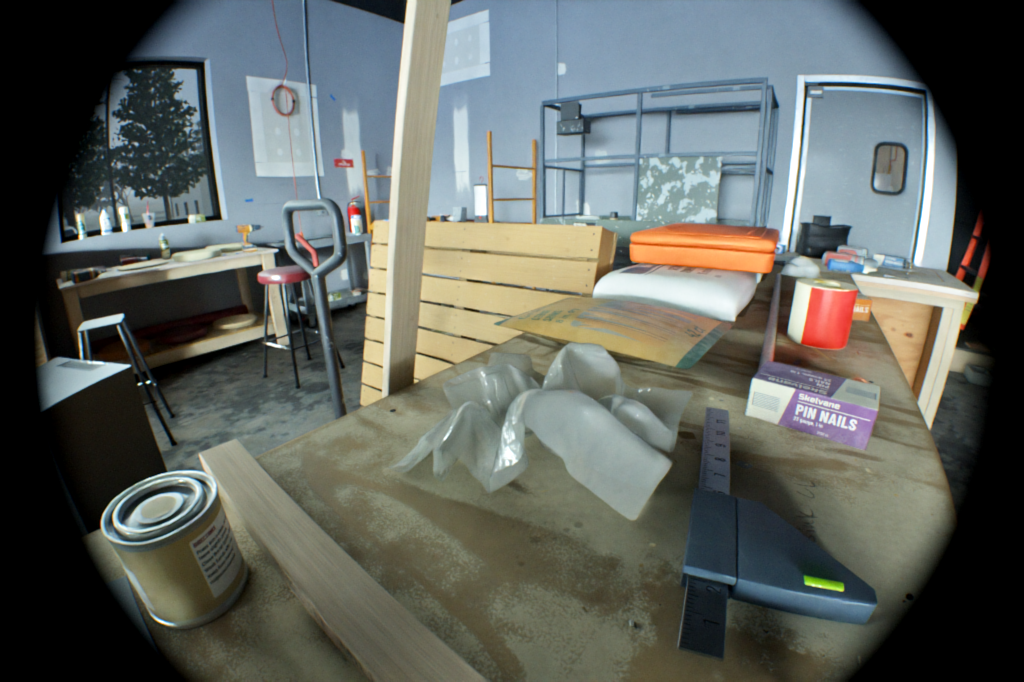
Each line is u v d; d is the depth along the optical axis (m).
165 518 0.218
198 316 3.380
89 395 1.279
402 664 0.196
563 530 0.312
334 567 0.255
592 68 3.633
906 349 1.444
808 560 0.247
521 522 0.321
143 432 1.513
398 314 0.494
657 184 2.869
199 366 3.116
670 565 0.277
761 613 0.234
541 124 3.230
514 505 0.339
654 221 2.948
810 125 2.849
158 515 0.219
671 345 0.576
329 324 1.059
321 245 3.901
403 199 0.433
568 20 3.618
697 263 0.979
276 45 3.601
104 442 1.334
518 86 4.101
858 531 0.288
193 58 3.085
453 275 1.471
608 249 1.220
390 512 0.332
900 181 3.791
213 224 3.522
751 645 0.215
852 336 0.729
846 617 0.215
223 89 3.328
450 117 4.690
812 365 0.604
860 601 0.210
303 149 4.073
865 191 2.775
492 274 1.373
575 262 1.201
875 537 0.280
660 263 1.029
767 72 2.877
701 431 0.441
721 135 3.203
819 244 1.690
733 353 0.658
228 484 0.330
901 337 1.446
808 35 2.632
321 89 4.081
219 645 0.211
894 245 2.762
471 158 4.679
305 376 2.931
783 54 2.775
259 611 0.238
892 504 0.311
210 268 2.996
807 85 2.761
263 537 0.276
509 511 0.333
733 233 1.010
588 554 0.289
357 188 4.681
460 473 0.380
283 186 3.987
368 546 0.296
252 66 3.478
